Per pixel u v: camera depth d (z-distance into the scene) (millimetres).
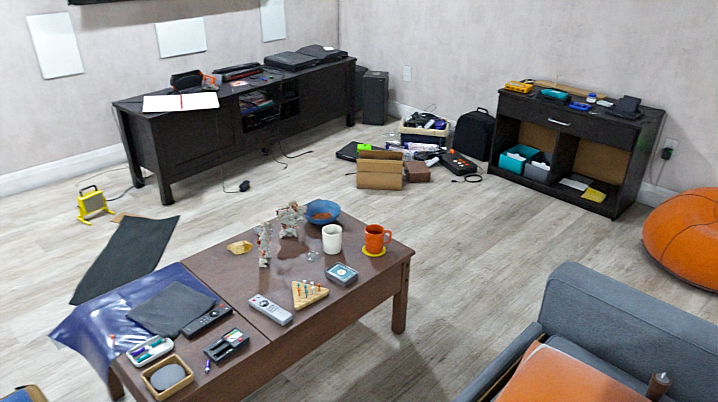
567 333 1730
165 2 3588
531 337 1716
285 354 1754
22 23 3052
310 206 2303
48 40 3167
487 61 3812
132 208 3200
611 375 1566
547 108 3179
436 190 3461
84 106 3454
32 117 3261
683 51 2920
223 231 2990
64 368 2104
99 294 2485
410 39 4249
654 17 2964
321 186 3486
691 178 3111
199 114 3199
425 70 4247
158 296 1812
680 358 1480
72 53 3284
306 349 1831
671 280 2660
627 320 1562
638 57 3091
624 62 3154
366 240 2047
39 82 3219
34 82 3201
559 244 2927
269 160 3828
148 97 3194
